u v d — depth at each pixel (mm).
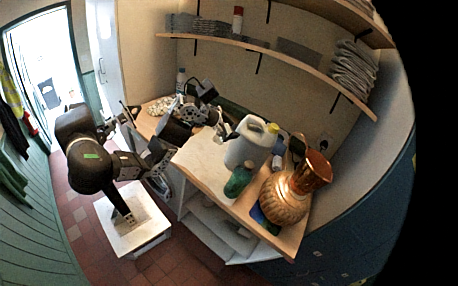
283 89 634
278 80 632
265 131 449
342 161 369
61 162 1712
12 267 189
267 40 553
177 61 1132
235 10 511
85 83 1750
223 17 647
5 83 649
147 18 708
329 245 262
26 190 780
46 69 2547
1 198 405
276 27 470
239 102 909
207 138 797
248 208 497
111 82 1043
